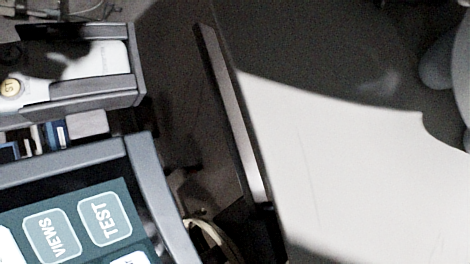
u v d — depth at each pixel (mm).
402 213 86
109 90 107
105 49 114
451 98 64
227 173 1210
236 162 171
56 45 92
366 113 91
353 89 93
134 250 108
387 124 86
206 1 1034
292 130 117
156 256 116
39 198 79
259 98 125
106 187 107
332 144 105
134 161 119
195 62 1176
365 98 90
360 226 102
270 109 122
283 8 102
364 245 101
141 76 122
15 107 76
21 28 72
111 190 108
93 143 104
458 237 67
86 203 95
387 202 91
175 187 1271
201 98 1205
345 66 92
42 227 75
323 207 114
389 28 74
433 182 75
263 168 137
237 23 121
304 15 97
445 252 71
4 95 69
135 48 121
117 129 1234
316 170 113
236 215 188
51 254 74
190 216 165
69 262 80
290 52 107
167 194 129
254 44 118
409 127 79
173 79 1318
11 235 63
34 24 77
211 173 1288
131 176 119
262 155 134
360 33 83
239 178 173
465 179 64
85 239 91
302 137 114
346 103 96
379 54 81
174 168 1512
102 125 119
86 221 93
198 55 1152
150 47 1411
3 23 1166
